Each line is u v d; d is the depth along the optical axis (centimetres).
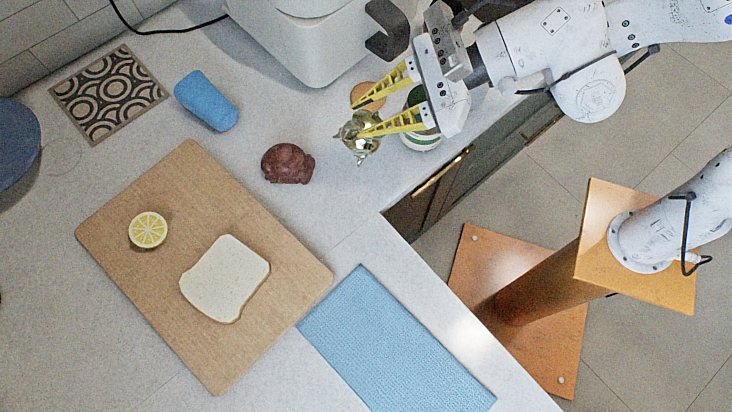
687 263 85.0
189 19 90.0
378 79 84.9
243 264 68.1
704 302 160.0
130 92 83.1
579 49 48.8
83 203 75.2
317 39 69.7
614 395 148.5
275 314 66.7
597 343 154.6
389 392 64.4
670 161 180.9
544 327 155.2
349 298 69.2
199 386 64.8
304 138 80.1
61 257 71.8
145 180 74.7
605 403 147.6
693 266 84.8
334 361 66.0
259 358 65.6
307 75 77.9
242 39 88.2
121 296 69.5
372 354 66.3
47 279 70.5
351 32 74.7
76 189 76.2
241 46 87.6
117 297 69.5
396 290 70.1
